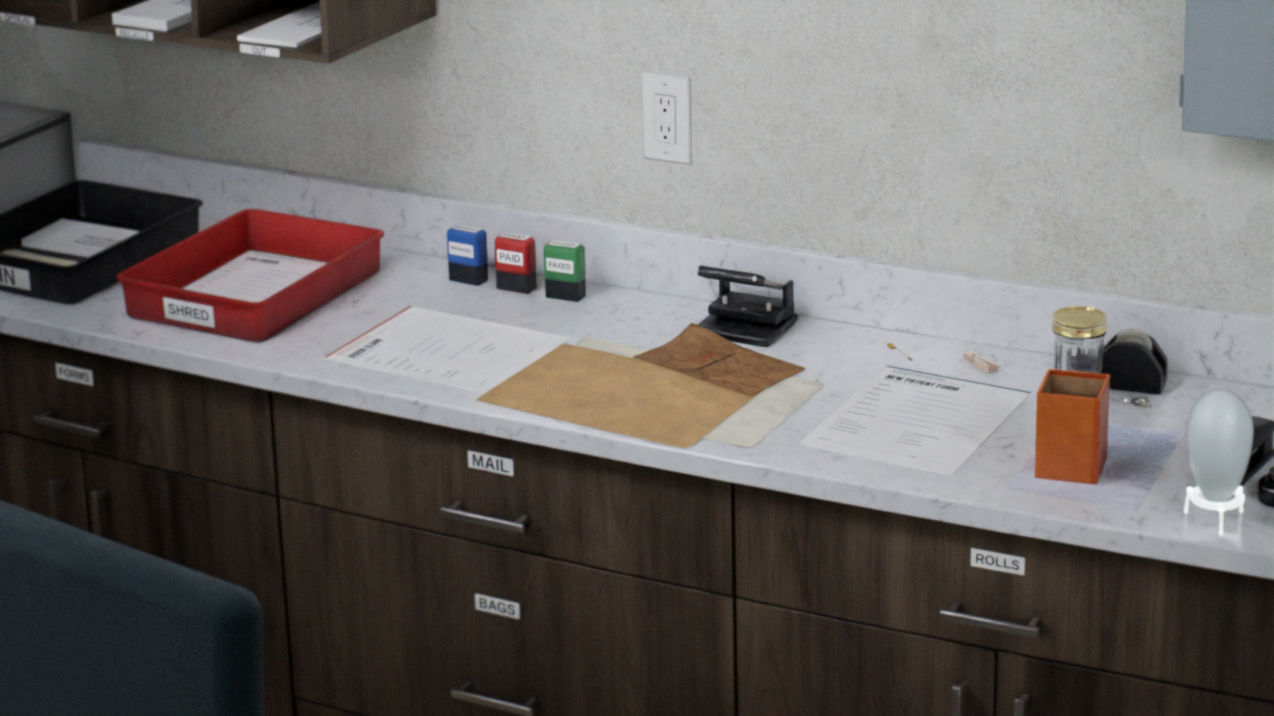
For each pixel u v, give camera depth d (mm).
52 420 3396
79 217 3809
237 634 2238
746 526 3011
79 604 2329
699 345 3332
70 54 3905
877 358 3297
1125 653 2845
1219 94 3085
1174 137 3202
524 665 3193
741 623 3045
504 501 3148
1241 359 3206
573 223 3564
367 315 3432
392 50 3653
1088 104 3239
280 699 3379
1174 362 3244
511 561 3165
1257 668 2783
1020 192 3304
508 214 3606
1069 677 2881
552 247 3487
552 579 3145
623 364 3263
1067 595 2859
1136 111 3215
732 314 3389
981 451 3004
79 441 3426
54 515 3435
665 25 3462
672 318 3436
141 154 3861
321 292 3450
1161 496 2877
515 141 3600
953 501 2869
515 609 3178
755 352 3310
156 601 2273
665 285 3525
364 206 3706
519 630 3184
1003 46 3269
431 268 3623
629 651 3122
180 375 3322
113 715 2322
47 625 2357
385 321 3406
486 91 3602
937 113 3327
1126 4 3190
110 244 3659
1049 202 3290
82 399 3406
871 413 3113
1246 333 3196
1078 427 2896
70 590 2334
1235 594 2775
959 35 3290
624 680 3135
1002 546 2878
